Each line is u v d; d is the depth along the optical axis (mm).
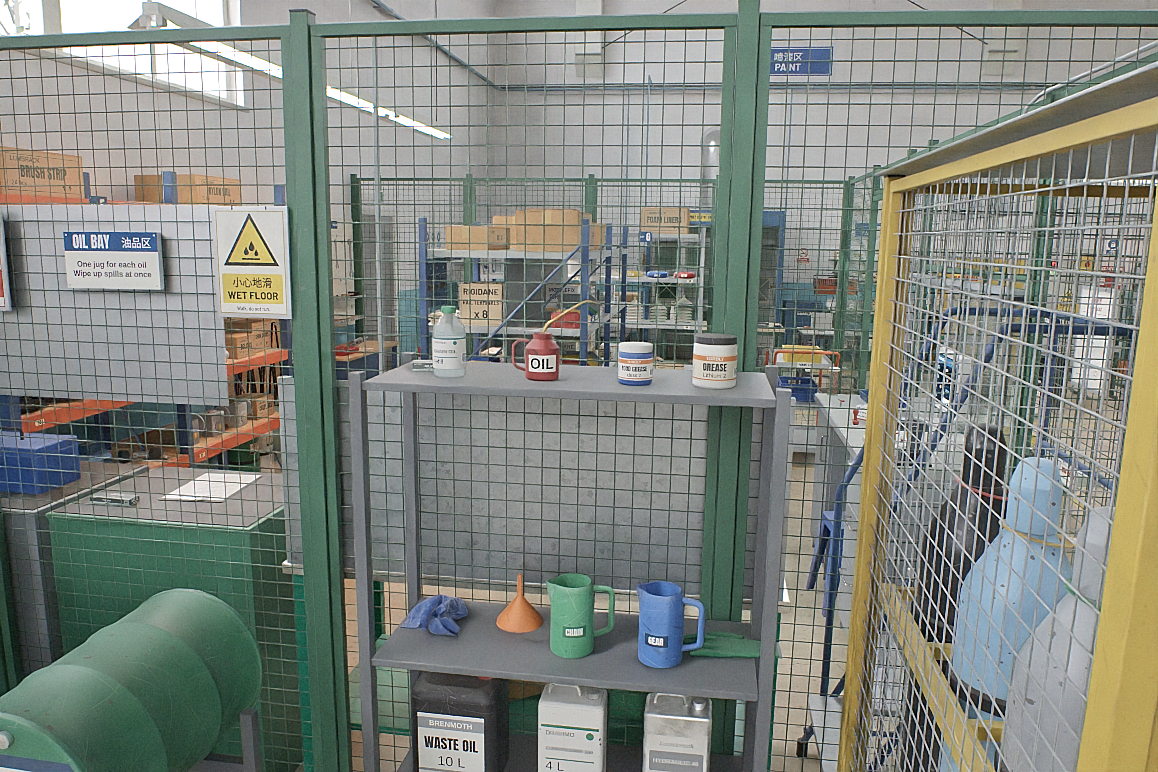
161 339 2405
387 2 8650
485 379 1942
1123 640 773
